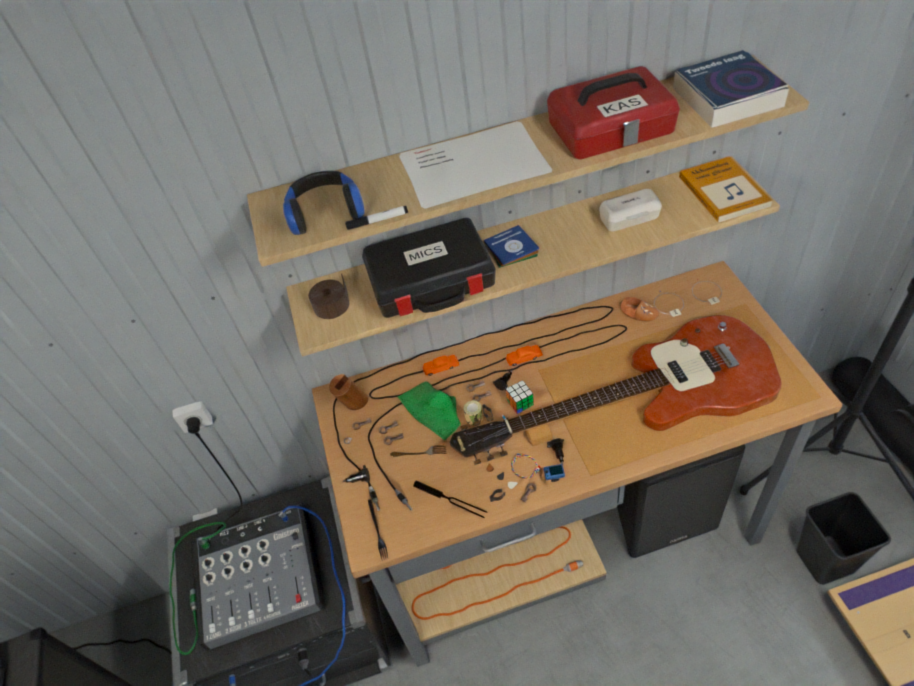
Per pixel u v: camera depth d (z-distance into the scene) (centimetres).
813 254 250.5
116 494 227.8
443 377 218.1
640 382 202.6
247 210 169.6
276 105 153.6
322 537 226.0
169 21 135.7
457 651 254.4
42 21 129.6
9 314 170.3
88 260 166.4
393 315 177.6
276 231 156.7
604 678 244.1
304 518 223.6
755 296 258.0
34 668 180.8
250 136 156.1
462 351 223.9
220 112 151.0
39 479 213.2
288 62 147.5
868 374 242.1
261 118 154.6
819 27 181.6
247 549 219.1
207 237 171.0
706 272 234.6
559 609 260.1
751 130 200.2
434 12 149.7
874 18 185.7
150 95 144.3
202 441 213.6
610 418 202.4
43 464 208.6
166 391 203.3
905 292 273.4
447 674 249.9
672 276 235.1
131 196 157.7
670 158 198.5
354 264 191.1
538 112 174.9
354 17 145.4
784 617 250.7
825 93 198.7
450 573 254.0
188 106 147.5
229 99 149.0
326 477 239.5
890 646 230.7
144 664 263.0
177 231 168.0
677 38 171.2
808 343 293.1
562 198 196.1
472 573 253.1
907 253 266.8
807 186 223.2
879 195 237.3
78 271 167.5
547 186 192.2
